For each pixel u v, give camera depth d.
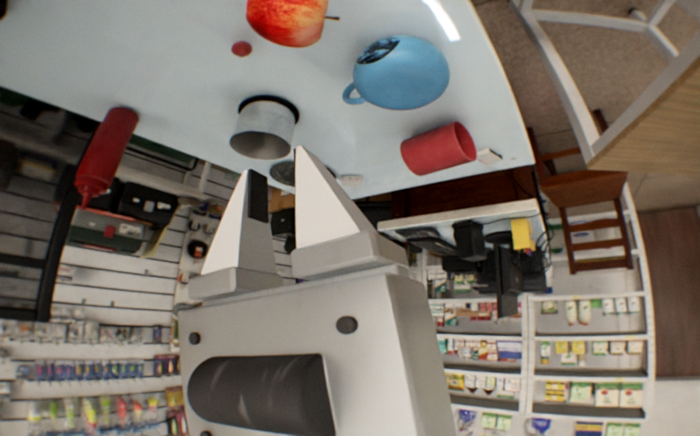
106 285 1.236
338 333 0.079
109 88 0.338
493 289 1.552
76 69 0.287
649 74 0.862
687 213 2.259
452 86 0.361
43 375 0.894
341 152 0.566
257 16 0.198
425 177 0.668
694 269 2.122
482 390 2.980
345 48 0.302
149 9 0.220
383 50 0.257
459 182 1.121
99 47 0.258
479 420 2.874
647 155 0.415
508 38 0.852
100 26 0.227
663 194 2.039
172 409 1.286
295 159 0.126
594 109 1.169
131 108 0.394
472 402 1.915
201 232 1.700
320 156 0.584
